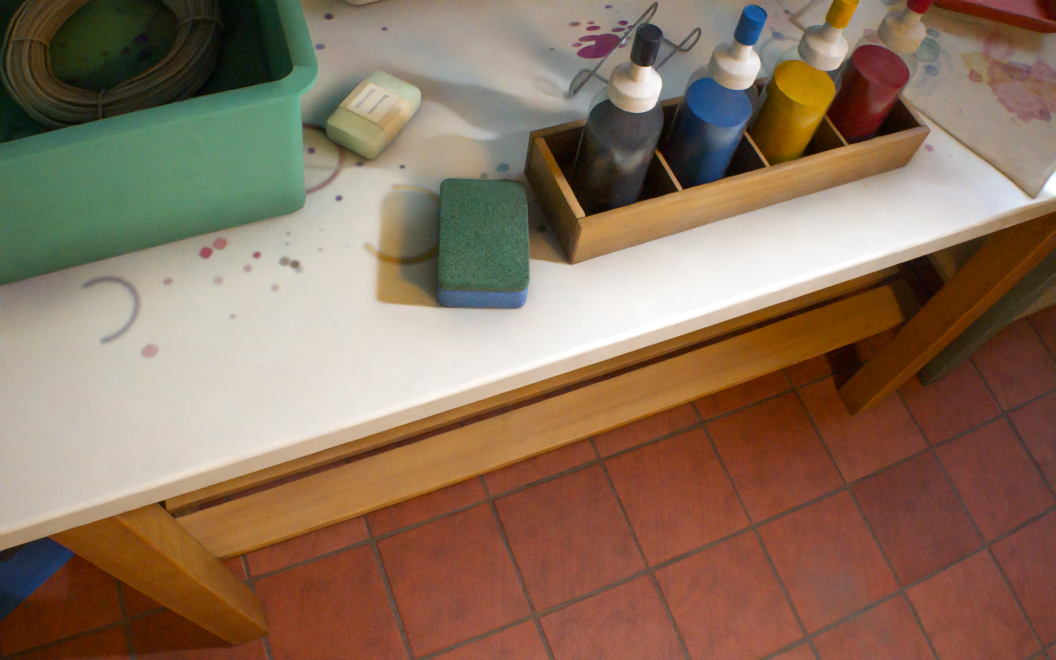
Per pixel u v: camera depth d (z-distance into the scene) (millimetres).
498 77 707
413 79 696
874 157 666
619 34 750
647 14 768
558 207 605
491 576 1304
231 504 1051
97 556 683
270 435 532
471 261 574
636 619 1293
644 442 1444
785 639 1298
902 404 1532
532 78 710
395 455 1107
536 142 610
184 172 524
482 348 578
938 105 752
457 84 698
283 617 1239
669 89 721
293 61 492
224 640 1212
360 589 1273
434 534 1328
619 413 1170
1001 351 1616
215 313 570
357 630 1242
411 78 696
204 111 467
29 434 513
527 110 691
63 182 488
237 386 546
